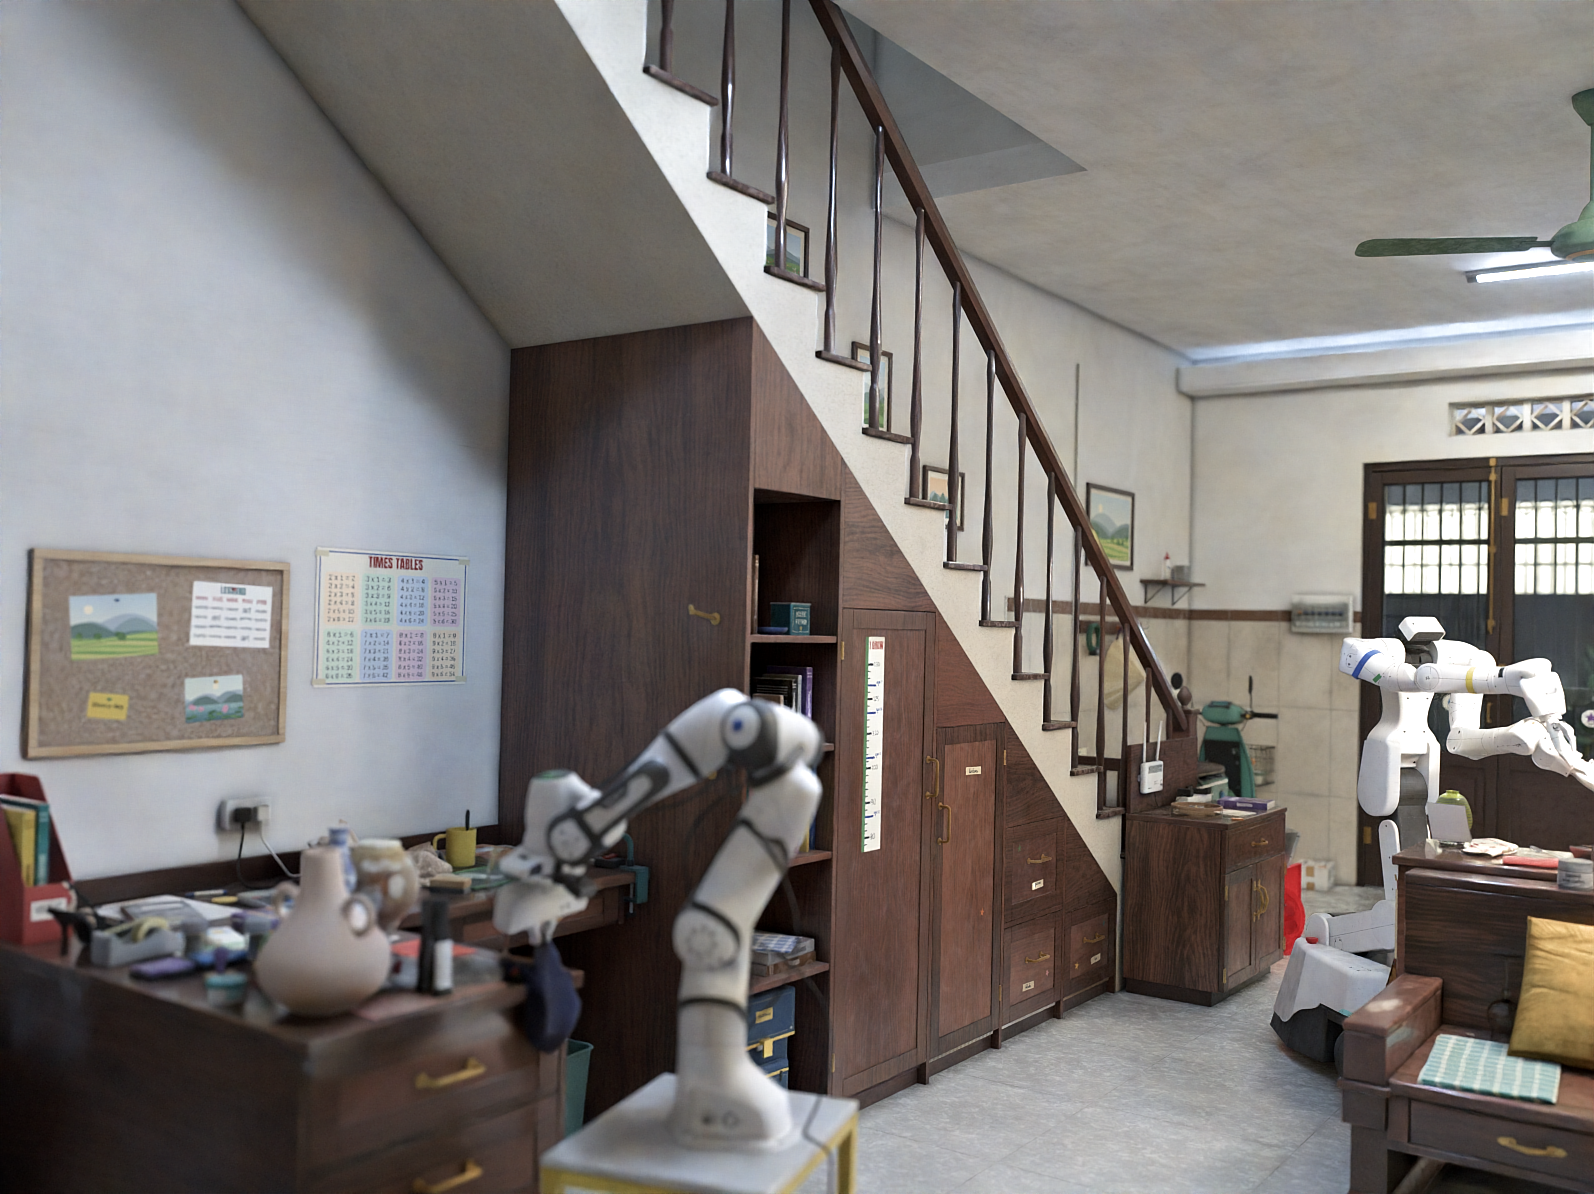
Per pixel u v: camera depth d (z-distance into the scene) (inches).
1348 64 164.57
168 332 129.85
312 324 142.25
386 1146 91.31
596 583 154.66
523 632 161.11
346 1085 88.78
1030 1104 165.90
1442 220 224.59
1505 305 280.06
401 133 141.12
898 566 165.98
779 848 90.38
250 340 136.65
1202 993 211.96
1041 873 197.72
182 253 130.90
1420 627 176.37
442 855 142.87
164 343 129.55
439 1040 94.56
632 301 148.49
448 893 132.75
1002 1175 144.03
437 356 155.15
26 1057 105.34
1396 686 170.23
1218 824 210.86
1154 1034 196.21
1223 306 286.43
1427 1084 127.37
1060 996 202.68
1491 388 303.92
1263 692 330.42
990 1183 141.87
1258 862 222.67
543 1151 102.40
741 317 143.88
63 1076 102.16
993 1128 157.60
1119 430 306.88
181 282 130.84
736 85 197.47
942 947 175.42
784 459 147.51
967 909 180.52
